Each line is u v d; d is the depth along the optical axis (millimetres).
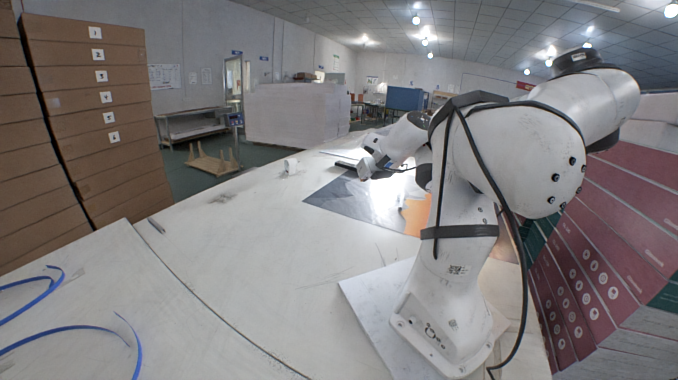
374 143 587
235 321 334
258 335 319
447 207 280
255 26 5008
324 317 372
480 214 266
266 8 4753
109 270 351
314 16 5598
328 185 915
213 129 4485
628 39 2292
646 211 292
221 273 432
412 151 530
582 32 2877
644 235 285
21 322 175
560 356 427
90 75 640
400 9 4614
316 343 322
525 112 158
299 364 284
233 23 4366
